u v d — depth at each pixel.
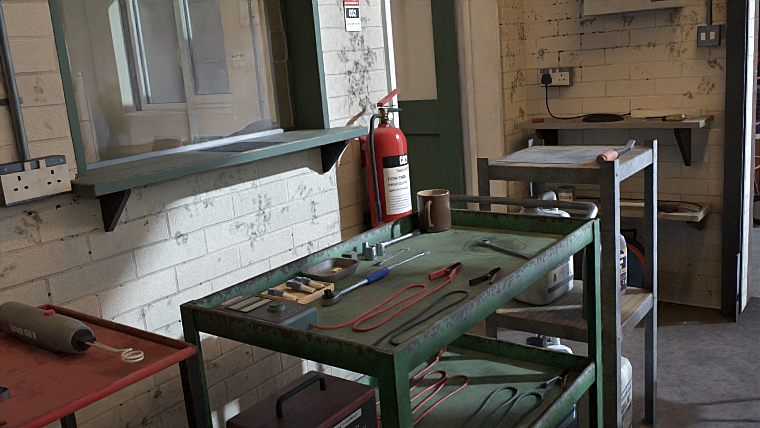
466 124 3.388
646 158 1.859
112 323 1.325
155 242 1.785
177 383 1.867
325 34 2.258
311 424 1.228
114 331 1.313
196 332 1.249
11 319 1.296
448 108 3.379
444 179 3.484
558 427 2.048
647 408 2.106
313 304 1.284
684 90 3.038
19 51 1.482
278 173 2.125
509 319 1.915
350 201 2.413
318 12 2.227
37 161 1.481
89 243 1.638
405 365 0.966
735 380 2.499
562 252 1.410
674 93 3.065
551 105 3.419
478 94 3.313
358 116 2.420
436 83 3.391
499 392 1.594
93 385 1.087
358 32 2.393
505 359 1.759
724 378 2.521
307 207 2.239
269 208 2.103
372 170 2.332
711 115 2.968
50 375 1.138
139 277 1.753
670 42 3.030
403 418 0.970
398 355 0.950
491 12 3.183
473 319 1.124
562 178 1.733
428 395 1.608
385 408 0.971
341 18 2.317
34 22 1.504
